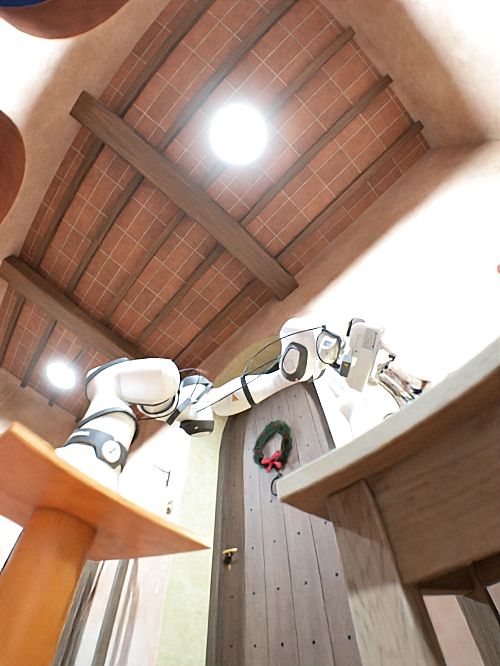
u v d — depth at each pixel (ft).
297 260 7.595
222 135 4.723
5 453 0.775
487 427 0.699
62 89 4.265
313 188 6.582
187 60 5.071
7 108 3.505
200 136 5.996
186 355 9.070
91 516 0.993
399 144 5.680
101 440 1.366
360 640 0.542
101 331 8.210
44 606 0.689
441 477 0.726
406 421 0.819
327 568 3.037
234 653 2.906
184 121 5.634
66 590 0.792
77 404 10.879
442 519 0.642
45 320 8.739
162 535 1.053
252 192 6.688
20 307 8.282
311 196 6.688
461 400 0.721
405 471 0.837
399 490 0.809
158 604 3.358
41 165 5.567
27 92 3.610
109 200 6.773
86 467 1.204
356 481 0.943
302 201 6.764
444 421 0.770
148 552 1.216
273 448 5.576
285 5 4.246
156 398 1.923
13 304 8.421
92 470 1.210
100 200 6.765
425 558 0.604
